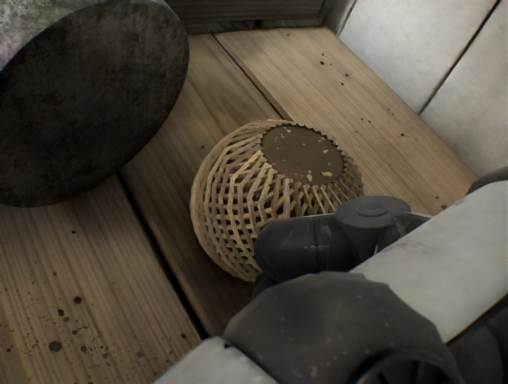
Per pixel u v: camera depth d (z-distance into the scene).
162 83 0.218
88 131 0.201
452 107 0.370
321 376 0.057
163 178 0.269
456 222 0.078
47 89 0.166
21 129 0.169
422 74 0.386
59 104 0.176
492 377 0.065
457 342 0.064
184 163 0.281
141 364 0.198
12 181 0.186
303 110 0.346
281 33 0.413
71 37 0.157
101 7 0.157
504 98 0.331
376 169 0.324
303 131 0.215
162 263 0.236
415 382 0.055
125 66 0.189
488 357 0.064
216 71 0.350
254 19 0.393
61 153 0.198
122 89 0.199
